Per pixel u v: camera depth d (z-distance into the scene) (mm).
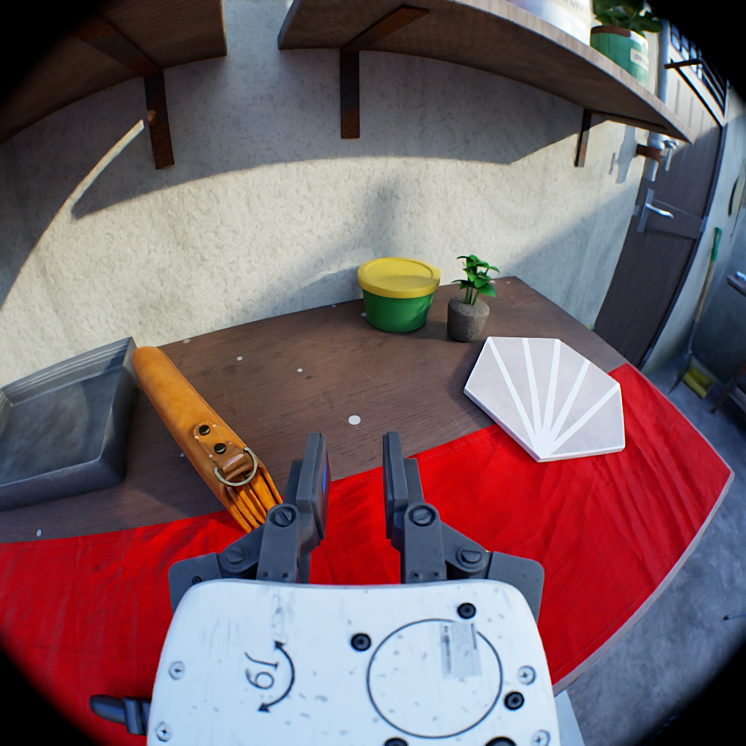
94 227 288
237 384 364
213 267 400
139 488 252
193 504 246
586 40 176
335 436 309
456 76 322
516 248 570
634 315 998
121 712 83
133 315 388
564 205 536
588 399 326
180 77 222
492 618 61
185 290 402
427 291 394
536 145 430
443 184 438
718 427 1191
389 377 373
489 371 365
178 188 313
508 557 91
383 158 385
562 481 260
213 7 107
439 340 428
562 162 466
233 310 453
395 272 425
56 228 259
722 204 790
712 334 1517
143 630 153
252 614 63
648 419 309
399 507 108
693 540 185
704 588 601
